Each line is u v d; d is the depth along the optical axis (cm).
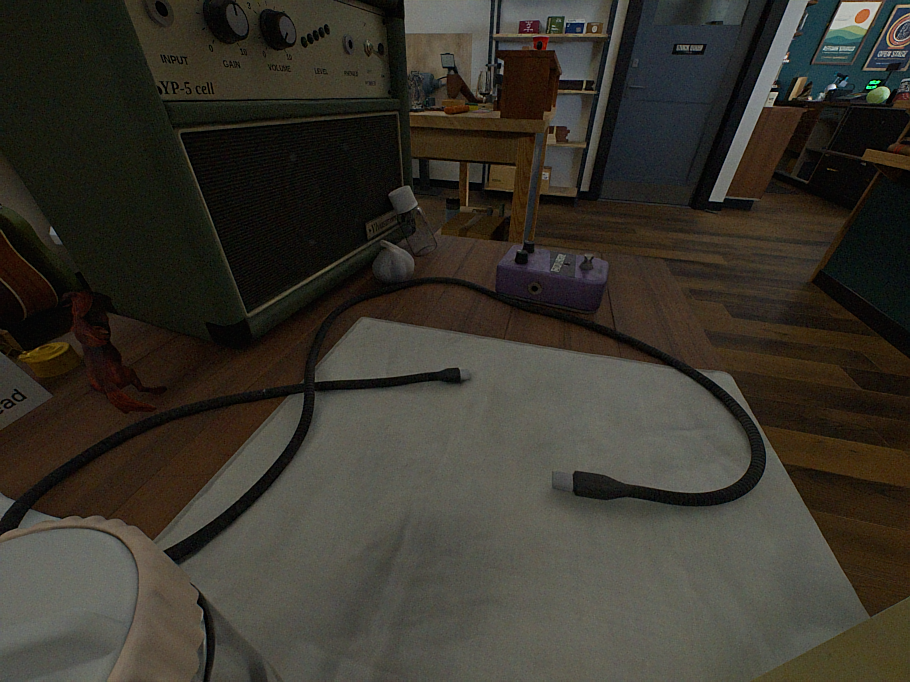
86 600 6.8
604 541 18.9
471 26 330.1
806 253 268.7
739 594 17.1
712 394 28.2
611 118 340.5
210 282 25.7
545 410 26.6
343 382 27.6
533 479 21.9
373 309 38.4
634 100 337.0
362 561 17.9
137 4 19.7
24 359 27.8
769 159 342.1
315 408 26.3
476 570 17.7
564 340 34.5
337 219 38.2
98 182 23.8
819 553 18.3
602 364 31.3
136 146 20.9
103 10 17.5
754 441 23.4
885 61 497.6
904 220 174.7
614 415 26.4
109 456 22.6
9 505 19.5
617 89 327.5
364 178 41.1
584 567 17.9
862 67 506.7
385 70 41.4
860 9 477.7
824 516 99.0
